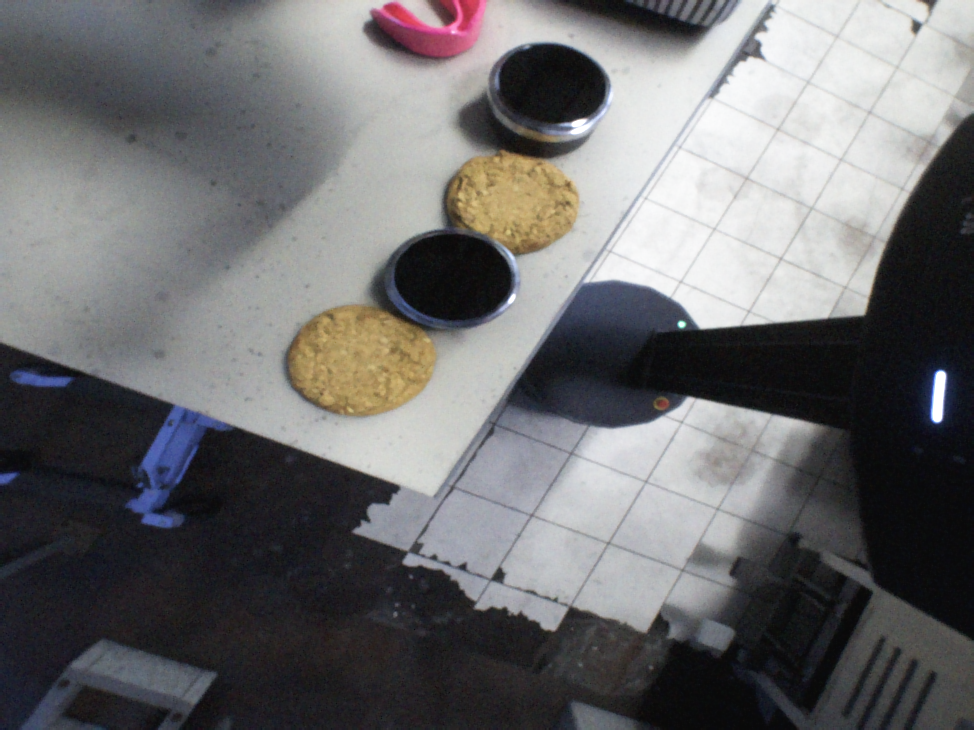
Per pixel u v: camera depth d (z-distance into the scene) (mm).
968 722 519
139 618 952
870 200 1258
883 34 1302
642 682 1087
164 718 946
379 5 189
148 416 982
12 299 164
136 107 174
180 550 971
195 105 177
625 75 202
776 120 1236
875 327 196
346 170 183
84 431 963
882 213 1260
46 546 883
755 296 1191
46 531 941
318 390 165
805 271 1216
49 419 956
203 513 894
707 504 1134
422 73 190
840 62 1276
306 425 174
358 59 187
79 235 168
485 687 1034
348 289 180
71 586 940
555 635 1069
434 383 181
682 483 1129
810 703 1137
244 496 995
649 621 1094
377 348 170
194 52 178
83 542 943
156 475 857
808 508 1169
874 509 187
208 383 170
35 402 955
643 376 864
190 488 982
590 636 1077
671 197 1179
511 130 175
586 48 200
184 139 175
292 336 176
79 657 881
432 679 1020
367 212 183
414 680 1015
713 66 208
